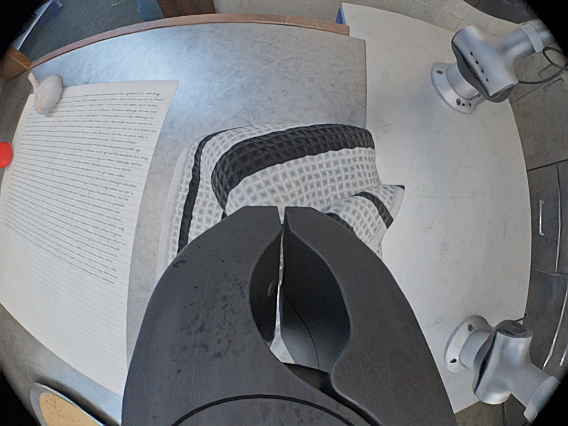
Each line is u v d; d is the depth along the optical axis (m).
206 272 0.060
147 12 0.967
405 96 0.331
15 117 0.218
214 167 0.179
